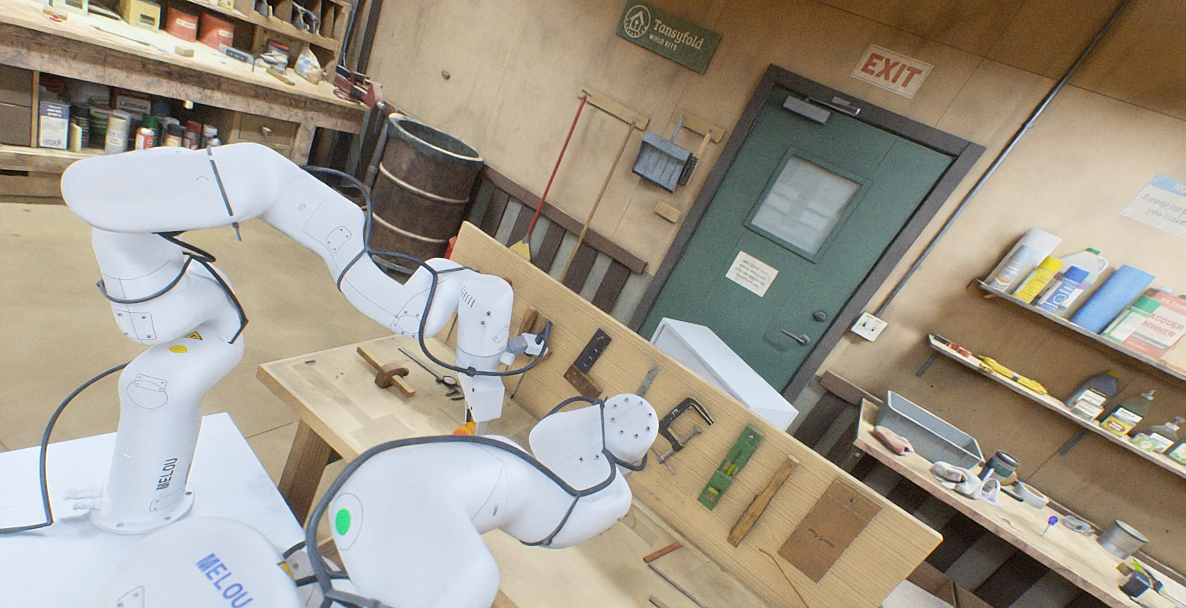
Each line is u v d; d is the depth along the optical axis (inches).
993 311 104.83
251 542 15.01
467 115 153.42
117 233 28.82
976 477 91.66
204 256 29.28
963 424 109.74
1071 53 95.43
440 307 28.63
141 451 33.68
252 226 139.19
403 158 133.73
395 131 133.00
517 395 59.31
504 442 19.33
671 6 123.34
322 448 54.28
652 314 136.47
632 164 132.84
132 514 35.65
